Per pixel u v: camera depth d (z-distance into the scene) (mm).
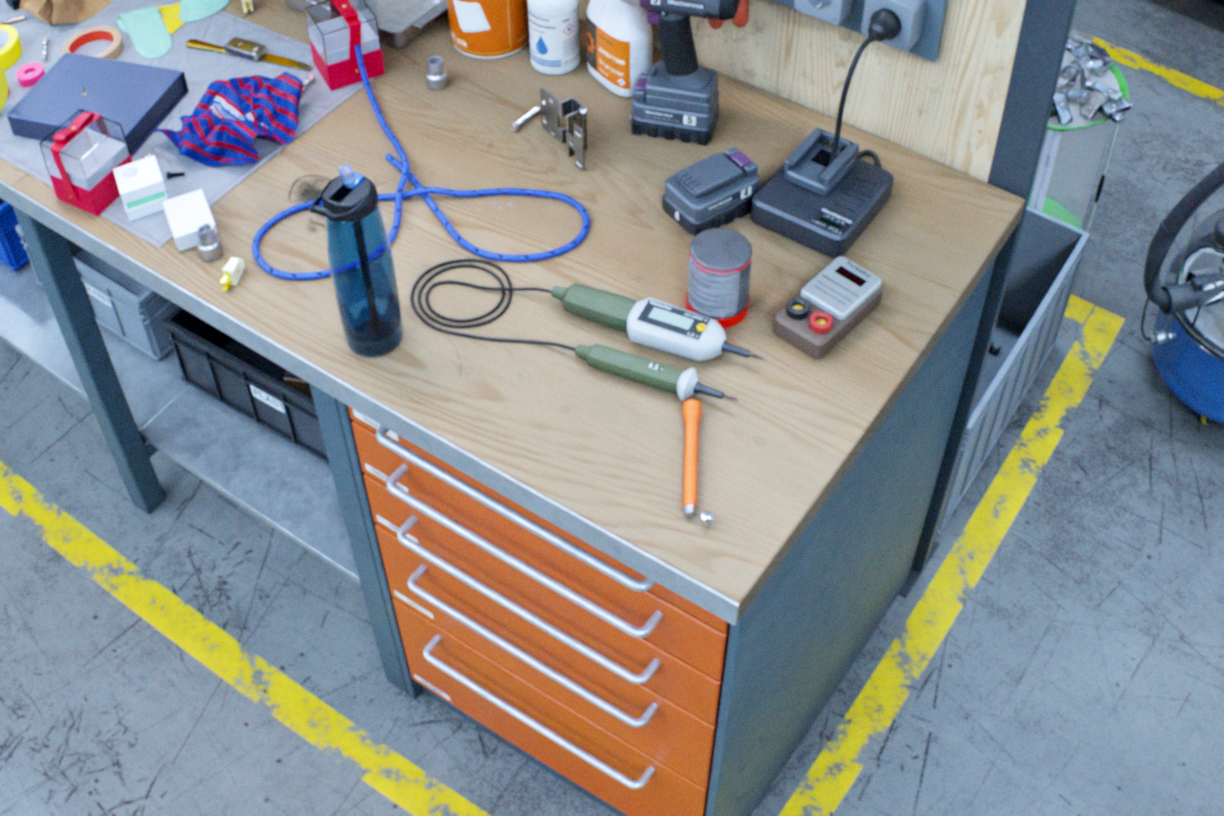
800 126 1912
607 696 1856
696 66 1829
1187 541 2521
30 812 2177
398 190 1805
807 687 2076
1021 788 2200
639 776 1975
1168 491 2601
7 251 2751
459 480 1621
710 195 1740
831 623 2001
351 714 2317
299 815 2190
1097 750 2239
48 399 2794
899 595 2462
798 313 1616
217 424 2512
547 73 1994
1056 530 2547
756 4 1878
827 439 1544
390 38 2031
